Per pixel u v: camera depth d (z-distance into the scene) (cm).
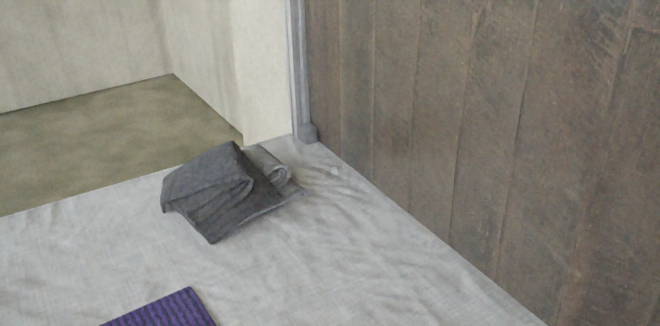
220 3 263.3
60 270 76.1
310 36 96.0
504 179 65.3
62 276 75.1
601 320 58.8
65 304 70.7
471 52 64.1
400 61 76.1
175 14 324.4
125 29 336.0
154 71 356.2
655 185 49.3
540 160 59.8
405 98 77.5
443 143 73.1
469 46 64.1
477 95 65.2
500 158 64.9
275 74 129.0
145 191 91.9
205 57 302.9
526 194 63.0
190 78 336.3
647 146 48.9
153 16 341.6
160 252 78.8
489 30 60.8
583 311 60.6
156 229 83.3
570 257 60.0
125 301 70.9
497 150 64.9
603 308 58.1
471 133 67.9
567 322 63.1
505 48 59.6
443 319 67.1
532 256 64.9
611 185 53.2
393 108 80.7
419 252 77.5
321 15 90.8
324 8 89.4
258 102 142.2
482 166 67.9
